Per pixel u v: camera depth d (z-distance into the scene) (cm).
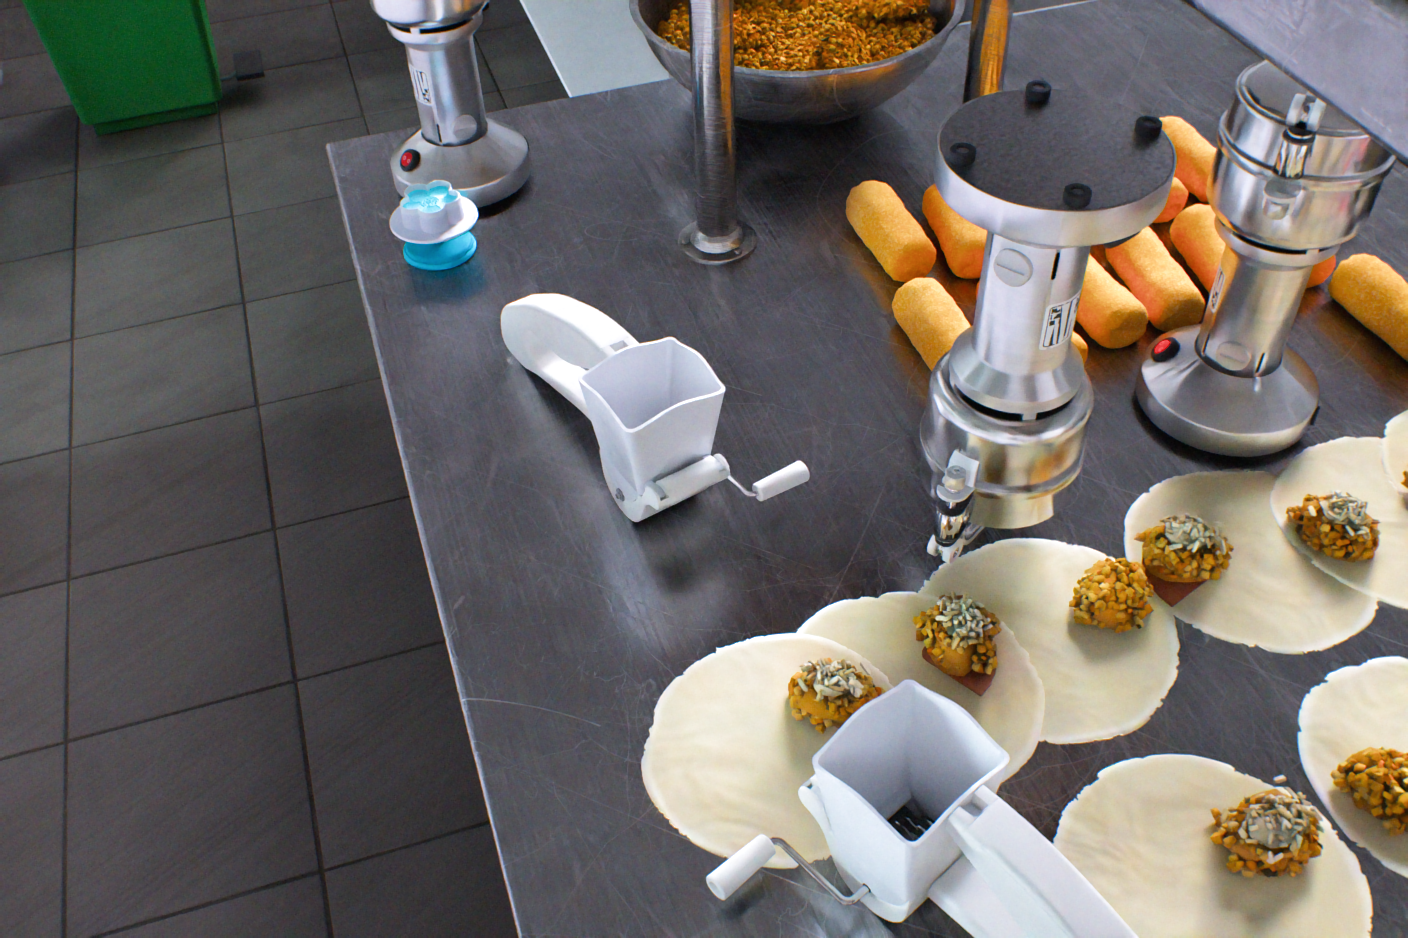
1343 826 68.6
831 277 103.9
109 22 266.3
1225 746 72.4
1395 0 32.0
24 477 209.0
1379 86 33.0
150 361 228.8
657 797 71.1
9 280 247.4
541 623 80.0
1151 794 70.3
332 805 165.0
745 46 115.7
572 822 70.2
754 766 72.2
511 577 82.7
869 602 80.3
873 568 82.3
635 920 66.2
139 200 265.7
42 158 278.7
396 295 103.9
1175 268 98.4
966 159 64.6
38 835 163.0
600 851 69.0
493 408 94.0
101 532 199.9
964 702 74.7
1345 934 64.4
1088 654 77.0
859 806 59.0
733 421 92.3
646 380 83.6
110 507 203.6
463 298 103.4
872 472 88.3
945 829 59.0
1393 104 32.8
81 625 186.9
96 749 171.9
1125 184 63.4
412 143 112.0
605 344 82.0
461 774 167.7
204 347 231.1
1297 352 95.9
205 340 232.5
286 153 276.8
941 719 63.0
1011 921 61.7
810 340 98.4
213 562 194.8
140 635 185.3
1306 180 73.7
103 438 215.0
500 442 91.5
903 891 61.8
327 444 212.4
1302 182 73.9
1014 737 73.0
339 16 322.0
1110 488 86.6
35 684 179.7
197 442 213.6
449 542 84.9
